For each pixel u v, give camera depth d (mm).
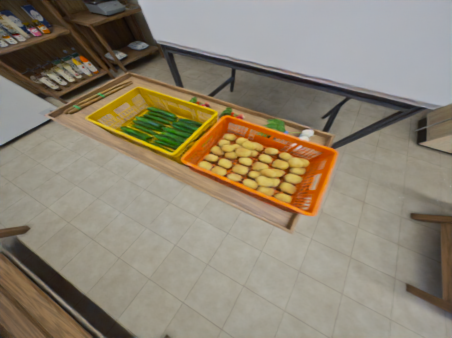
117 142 668
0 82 1073
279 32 438
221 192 546
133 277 832
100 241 924
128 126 701
